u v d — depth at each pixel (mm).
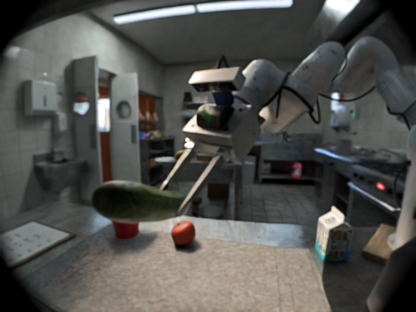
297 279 380
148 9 2490
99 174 2390
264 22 2873
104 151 3668
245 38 3470
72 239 515
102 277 378
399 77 445
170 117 5118
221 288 363
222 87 300
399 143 1999
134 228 535
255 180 4648
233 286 368
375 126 2478
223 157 298
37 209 692
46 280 345
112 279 375
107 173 3717
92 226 596
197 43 3716
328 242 429
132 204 195
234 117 309
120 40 3162
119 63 3193
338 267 411
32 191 1833
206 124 317
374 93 2480
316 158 2929
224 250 488
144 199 209
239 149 305
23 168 1737
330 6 1653
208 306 321
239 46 3844
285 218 2674
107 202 180
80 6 233
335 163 2256
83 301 311
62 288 333
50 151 2004
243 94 341
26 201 1762
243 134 306
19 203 1685
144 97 7483
